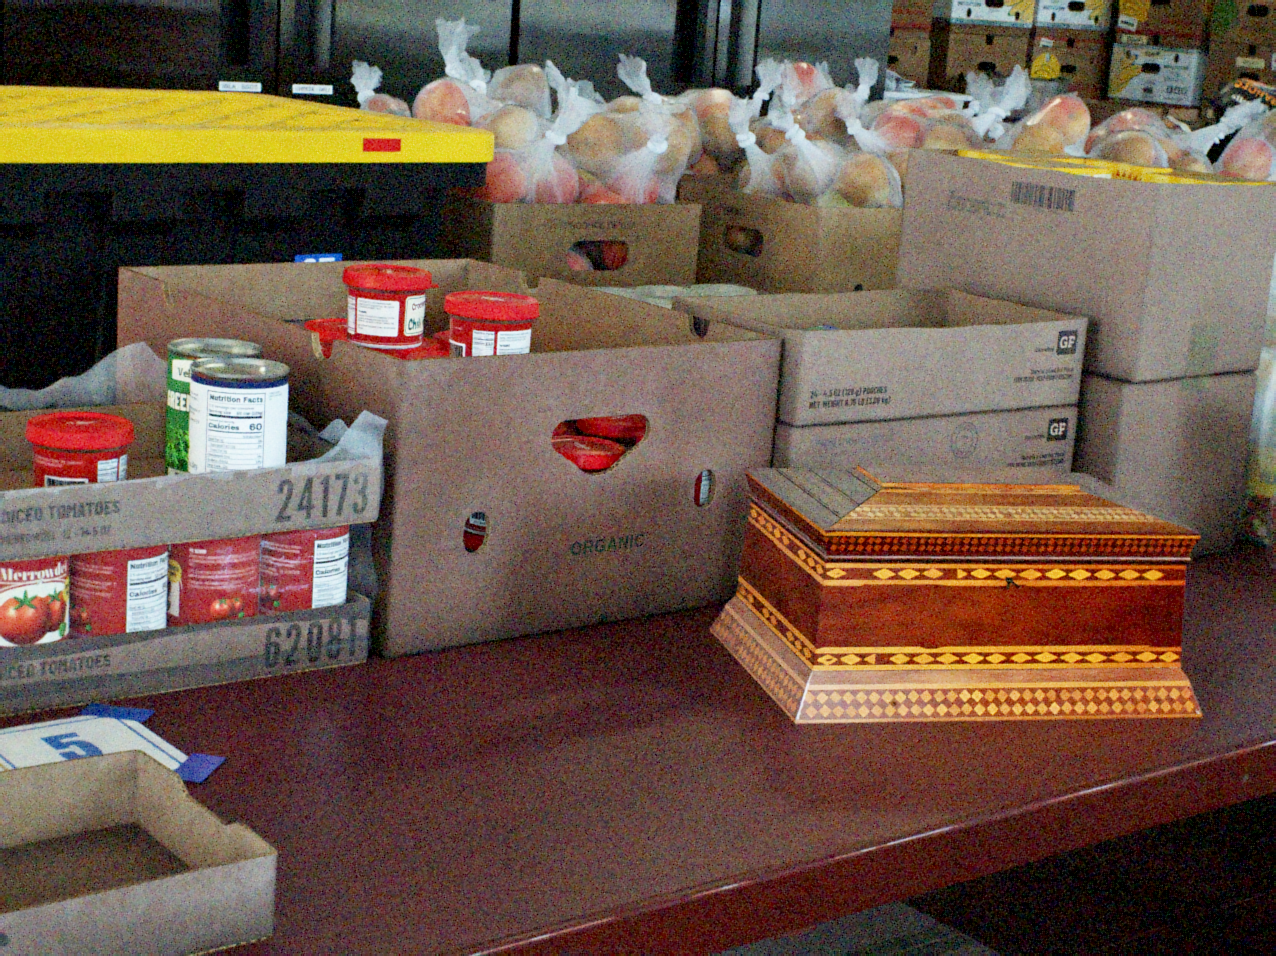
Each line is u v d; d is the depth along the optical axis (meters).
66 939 1.114
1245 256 2.144
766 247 2.760
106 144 1.966
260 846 1.198
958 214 2.222
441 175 2.247
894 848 1.401
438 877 1.290
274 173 2.104
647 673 1.700
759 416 1.880
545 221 2.481
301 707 1.565
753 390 1.868
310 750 1.481
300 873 1.282
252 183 2.089
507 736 1.537
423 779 1.444
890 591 1.624
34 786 1.284
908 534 1.611
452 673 1.665
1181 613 1.691
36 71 4.807
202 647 1.582
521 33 5.592
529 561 1.753
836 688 1.621
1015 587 1.650
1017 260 2.167
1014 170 2.159
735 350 1.844
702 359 1.821
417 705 1.587
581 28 5.707
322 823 1.358
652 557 1.837
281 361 1.769
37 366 2.018
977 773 1.534
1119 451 2.084
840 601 1.615
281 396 1.593
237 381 1.567
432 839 1.346
